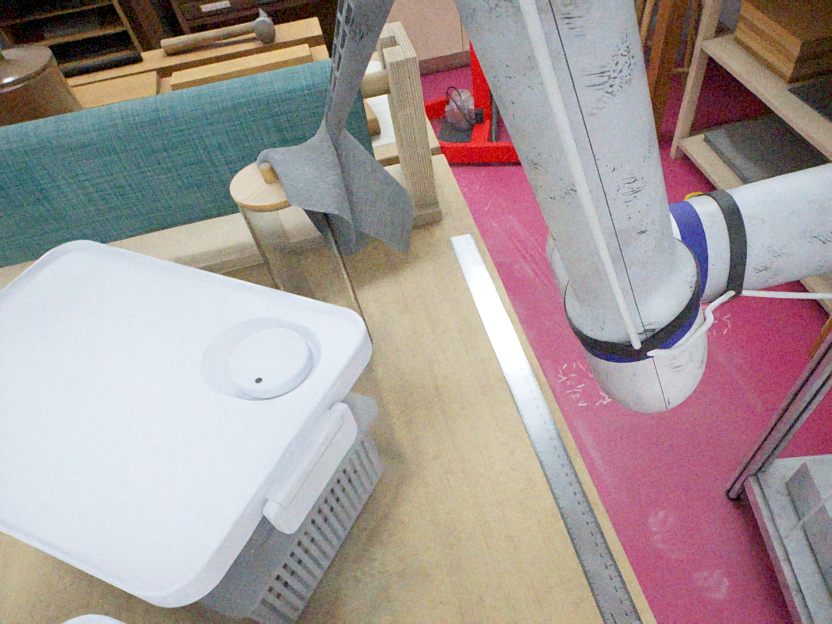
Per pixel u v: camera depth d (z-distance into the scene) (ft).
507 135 7.637
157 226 1.999
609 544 1.430
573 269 1.344
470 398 1.716
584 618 1.336
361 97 1.865
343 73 1.191
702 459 4.727
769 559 4.226
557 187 1.110
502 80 0.947
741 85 7.872
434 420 1.682
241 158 1.886
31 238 1.914
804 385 3.303
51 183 1.794
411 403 1.723
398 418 1.696
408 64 1.757
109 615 1.430
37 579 1.499
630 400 1.735
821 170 1.883
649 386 1.641
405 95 1.830
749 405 4.983
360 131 1.919
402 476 1.585
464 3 0.860
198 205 1.977
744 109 7.539
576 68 0.898
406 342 1.862
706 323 1.549
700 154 6.617
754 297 5.679
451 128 7.612
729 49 5.768
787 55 5.230
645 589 4.175
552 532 1.460
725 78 8.006
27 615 1.446
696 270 1.438
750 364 5.227
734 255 1.863
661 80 6.467
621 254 1.244
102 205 1.890
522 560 1.425
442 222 2.192
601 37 0.876
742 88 7.827
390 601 1.394
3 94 2.365
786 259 1.901
